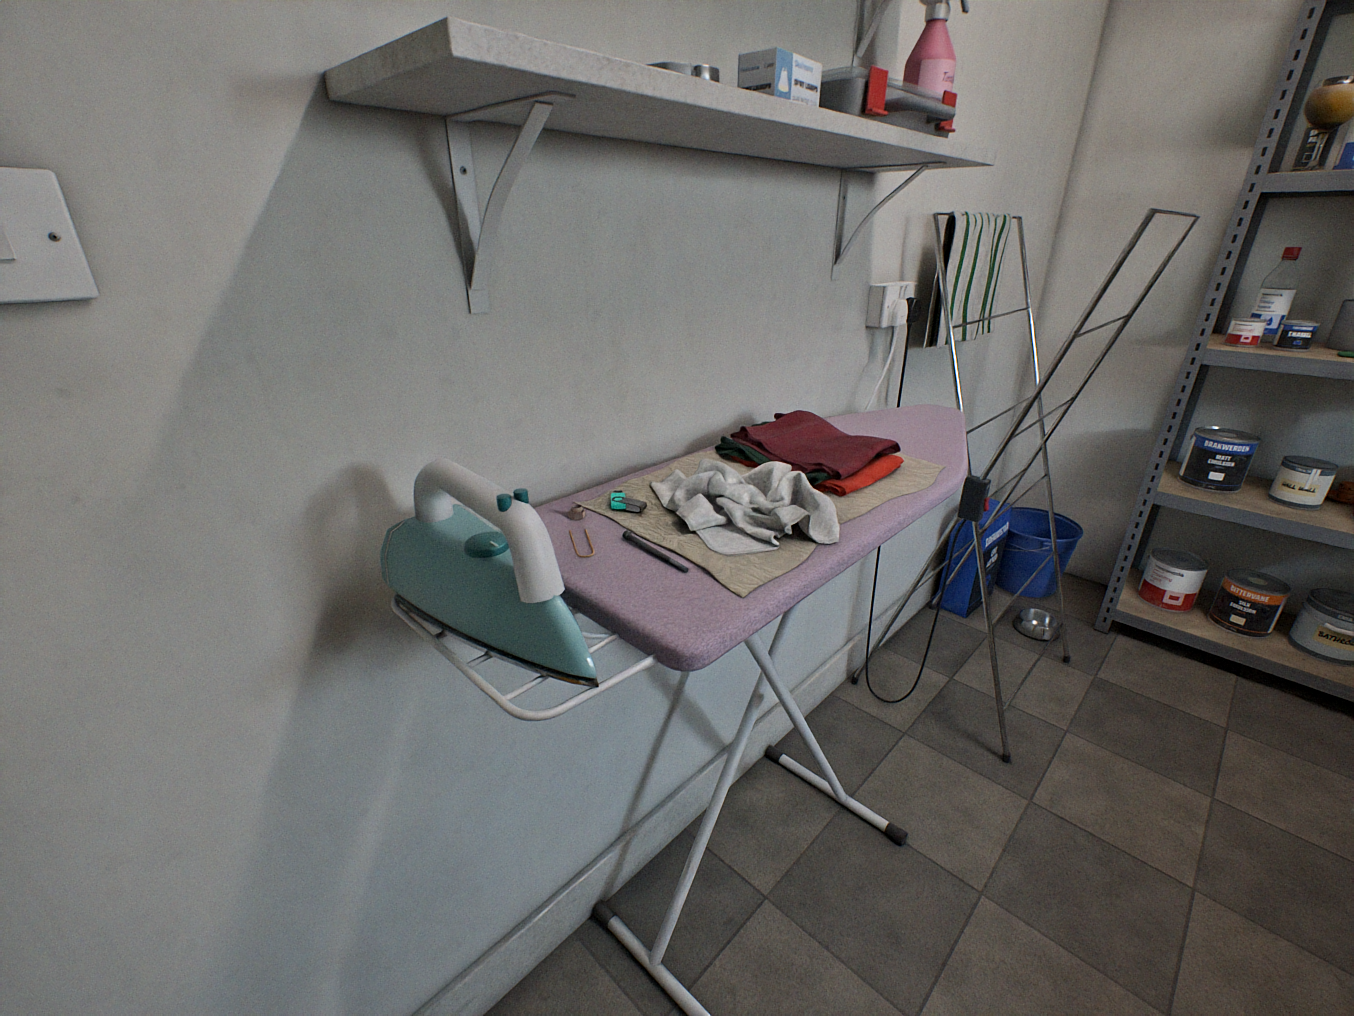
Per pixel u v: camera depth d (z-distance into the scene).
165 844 0.619
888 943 1.148
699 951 1.134
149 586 0.549
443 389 0.693
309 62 0.525
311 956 0.780
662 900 1.221
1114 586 1.971
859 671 1.776
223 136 0.499
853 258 1.228
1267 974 1.101
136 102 0.458
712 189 0.901
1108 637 2.015
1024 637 2.014
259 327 0.553
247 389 0.560
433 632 0.774
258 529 0.599
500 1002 1.059
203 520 0.564
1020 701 1.740
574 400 0.829
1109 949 1.139
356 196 0.578
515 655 0.534
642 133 0.719
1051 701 1.740
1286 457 1.724
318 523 0.637
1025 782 1.484
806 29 0.947
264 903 0.714
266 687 0.646
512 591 0.526
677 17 0.775
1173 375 1.997
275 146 0.524
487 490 0.530
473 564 0.553
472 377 0.714
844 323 1.274
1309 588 1.921
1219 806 1.423
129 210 0.472
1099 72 1.906
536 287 0.740
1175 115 1.818
